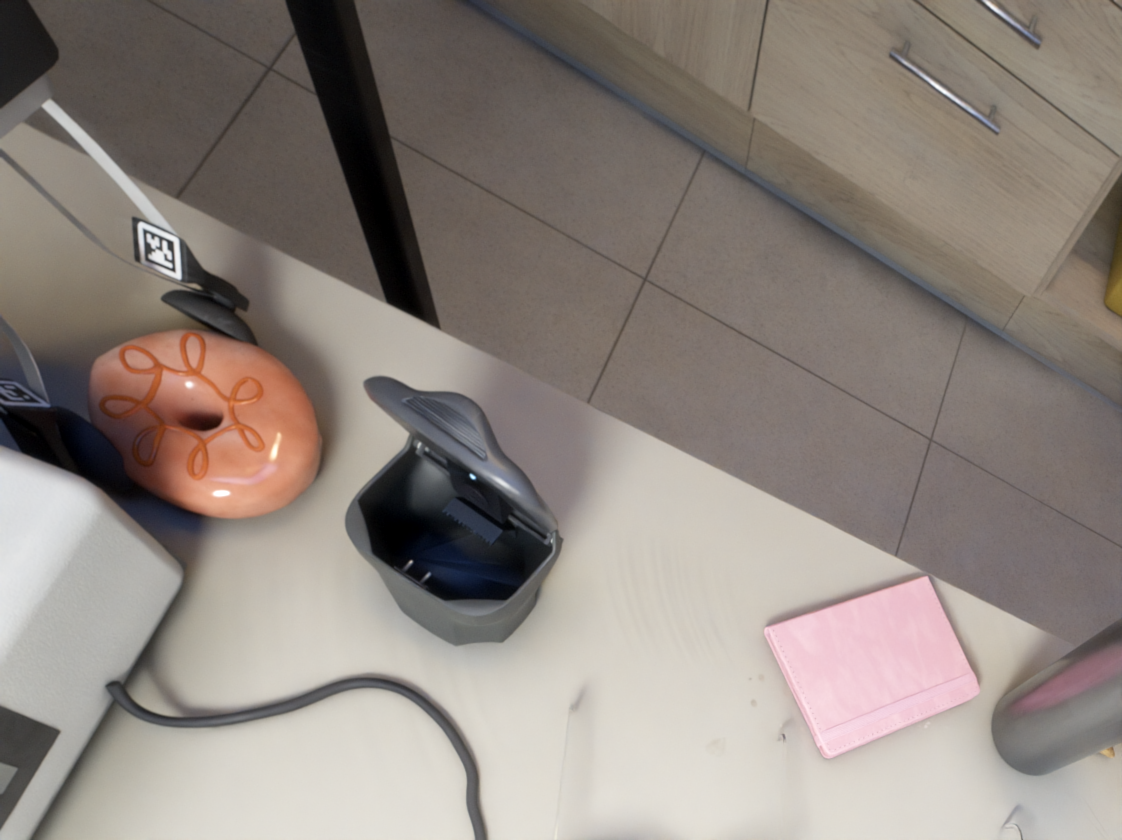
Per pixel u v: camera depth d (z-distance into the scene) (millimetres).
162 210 420
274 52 1149
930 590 559
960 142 1241
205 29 1117
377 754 418
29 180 309
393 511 408
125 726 378
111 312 403
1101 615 1603
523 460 474
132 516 393
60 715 335
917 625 550
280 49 1153
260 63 1140
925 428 1504
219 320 385
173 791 381
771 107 1263
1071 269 1496
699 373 1335
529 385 483
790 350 1414
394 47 1220
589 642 472
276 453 391
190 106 1094
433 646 437
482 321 1205
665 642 490
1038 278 1419
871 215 1450
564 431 487
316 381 436
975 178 1286
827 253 1481
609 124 1345
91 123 1043
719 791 488
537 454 478
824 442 1411
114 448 364
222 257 428
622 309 1299
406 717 426
